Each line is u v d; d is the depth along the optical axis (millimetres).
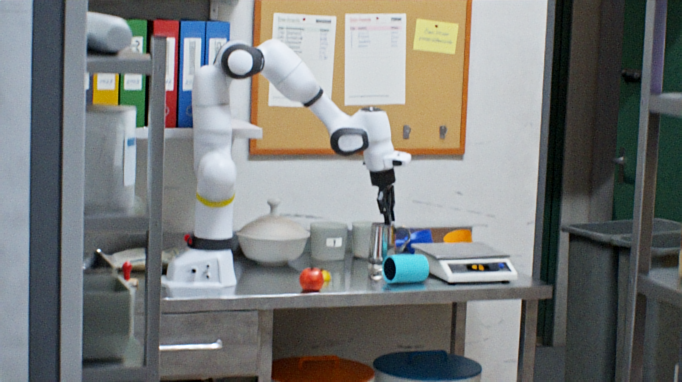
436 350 4808
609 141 7192
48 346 1714
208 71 4326
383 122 4411
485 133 5162
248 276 4564
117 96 4429
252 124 4867
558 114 7280
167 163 4812
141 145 4776
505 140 5191
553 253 7382
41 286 1701
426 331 5199
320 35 4902
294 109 4911
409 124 5051
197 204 4385
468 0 5050
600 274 5523
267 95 4874
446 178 5139
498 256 4682
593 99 7308
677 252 5254
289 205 4968
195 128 4361
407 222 5116
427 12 5014
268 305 4313
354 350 5121
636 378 2702
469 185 5171
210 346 4235
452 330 5157
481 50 5112
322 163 4984
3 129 1664
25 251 1693
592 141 7340
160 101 2880
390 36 4982
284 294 4331
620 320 5441
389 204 4478
